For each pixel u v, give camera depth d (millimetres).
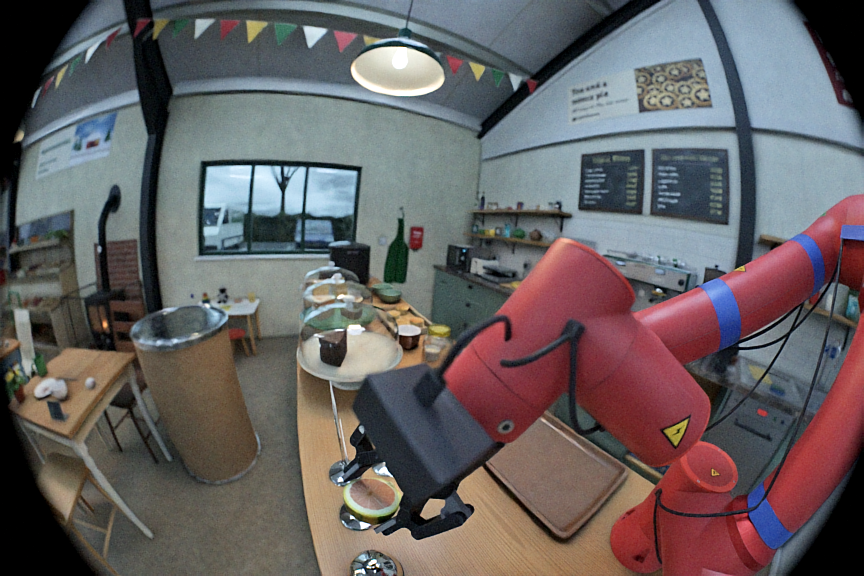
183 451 737
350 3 1356
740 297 147
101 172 1055
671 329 191
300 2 1172
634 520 236
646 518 213
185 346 740
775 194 657
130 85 880
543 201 2604
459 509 161
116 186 1263
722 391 882
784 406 385
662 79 1201
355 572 194
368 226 3033
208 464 802
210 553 427
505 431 151
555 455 484
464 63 2303
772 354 713
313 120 2389
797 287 96
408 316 1347
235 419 994
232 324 2451
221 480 846
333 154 2615
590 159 2011
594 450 472
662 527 164
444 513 160
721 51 596
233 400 1006
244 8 944
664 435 116
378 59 824
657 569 150
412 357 931
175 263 1954
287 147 2340
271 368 2110
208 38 1084
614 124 1698
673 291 1225
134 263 1621
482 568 240
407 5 1493
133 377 659
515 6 1501
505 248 3176
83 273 1116
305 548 687
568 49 1859
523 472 441
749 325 139
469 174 3518
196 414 774
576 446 506
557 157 2371
